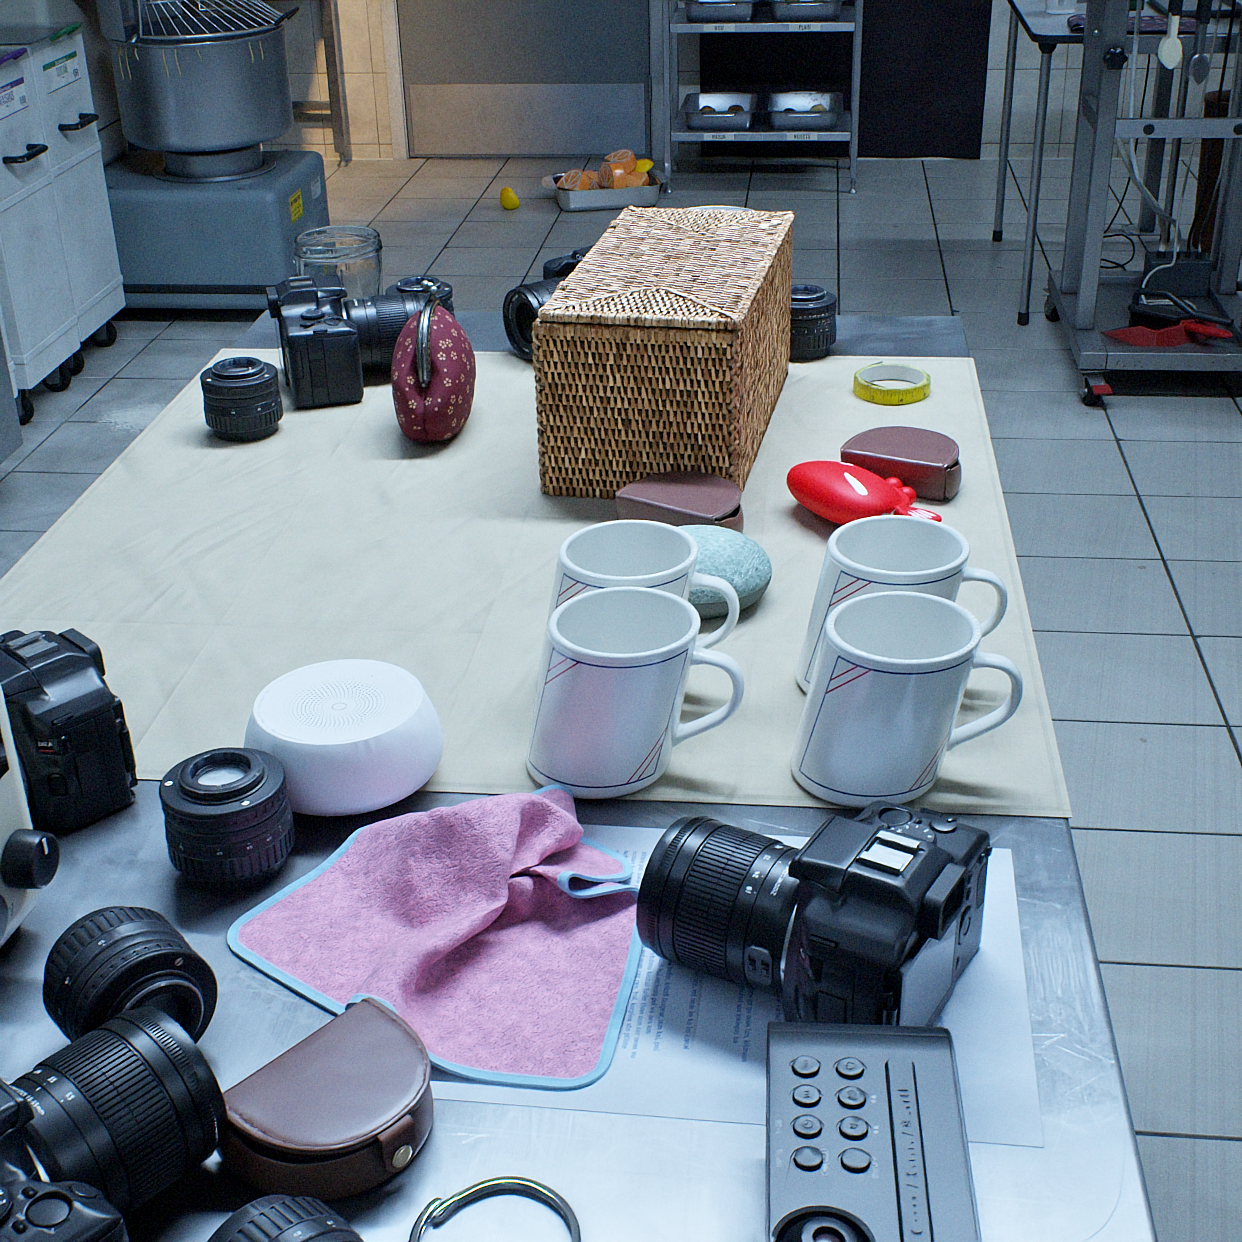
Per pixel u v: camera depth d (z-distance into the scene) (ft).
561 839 2.819
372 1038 2.380
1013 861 2.877
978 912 2.614
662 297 4.152
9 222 12.423
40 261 12.938
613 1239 2.184
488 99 20.321
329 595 3.817
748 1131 2.345
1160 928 7.372
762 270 4.321
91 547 4.075
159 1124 2.158
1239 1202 6.016
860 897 2.364
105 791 3.039
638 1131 2.350
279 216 14.589
